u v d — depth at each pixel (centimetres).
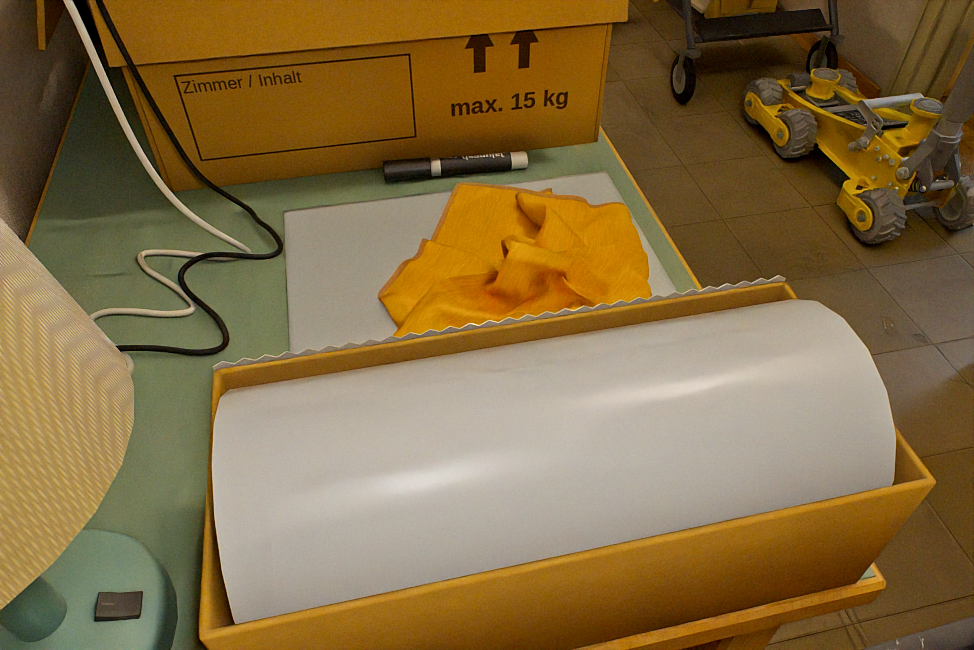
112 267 57.8
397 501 30.2
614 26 266.9
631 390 32.9
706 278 170.4
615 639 37.9
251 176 65.5
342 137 64.9
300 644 29.9
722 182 197.8
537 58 63.8
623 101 228.3
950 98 161.3
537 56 63.6
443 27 56.6
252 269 57.8
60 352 24.0
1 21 66.0
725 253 176.8
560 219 57.3
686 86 220.0
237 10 52.9
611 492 31.6
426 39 60.4
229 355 51.4
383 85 62.3
